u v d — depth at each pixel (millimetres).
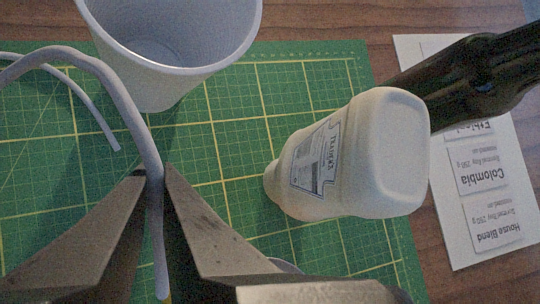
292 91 356
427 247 386
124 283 93
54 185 267
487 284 406
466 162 425
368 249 355
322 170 237
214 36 261
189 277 81
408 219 380
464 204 412
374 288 57
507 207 436
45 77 278
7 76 154
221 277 70
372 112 203
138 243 106
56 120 275
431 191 401
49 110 275
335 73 380
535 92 499
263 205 323
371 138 198
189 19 274
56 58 127
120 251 83
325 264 335
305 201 254
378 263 356
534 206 454
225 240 84
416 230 385
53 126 274
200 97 320
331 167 228
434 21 453
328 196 228
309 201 250
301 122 354
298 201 263
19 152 263
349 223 353
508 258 425
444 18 461
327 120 251
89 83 289
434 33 449
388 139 202
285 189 280
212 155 314
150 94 240
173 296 101
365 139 200
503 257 423
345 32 398
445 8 465
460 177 417
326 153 237
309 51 373
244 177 321
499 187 439
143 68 192
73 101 282
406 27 434
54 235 261
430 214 395
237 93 334
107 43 176
